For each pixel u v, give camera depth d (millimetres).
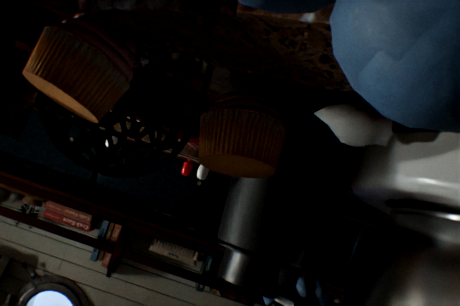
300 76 225
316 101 307
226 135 305
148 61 350
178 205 2142
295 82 284
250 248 354
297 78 229
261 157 304
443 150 262
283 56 209
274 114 316
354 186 346
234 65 250
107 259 2025
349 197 735
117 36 256
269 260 352
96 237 2188
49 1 291
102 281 2172
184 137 426
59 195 2000
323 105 310
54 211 2036
